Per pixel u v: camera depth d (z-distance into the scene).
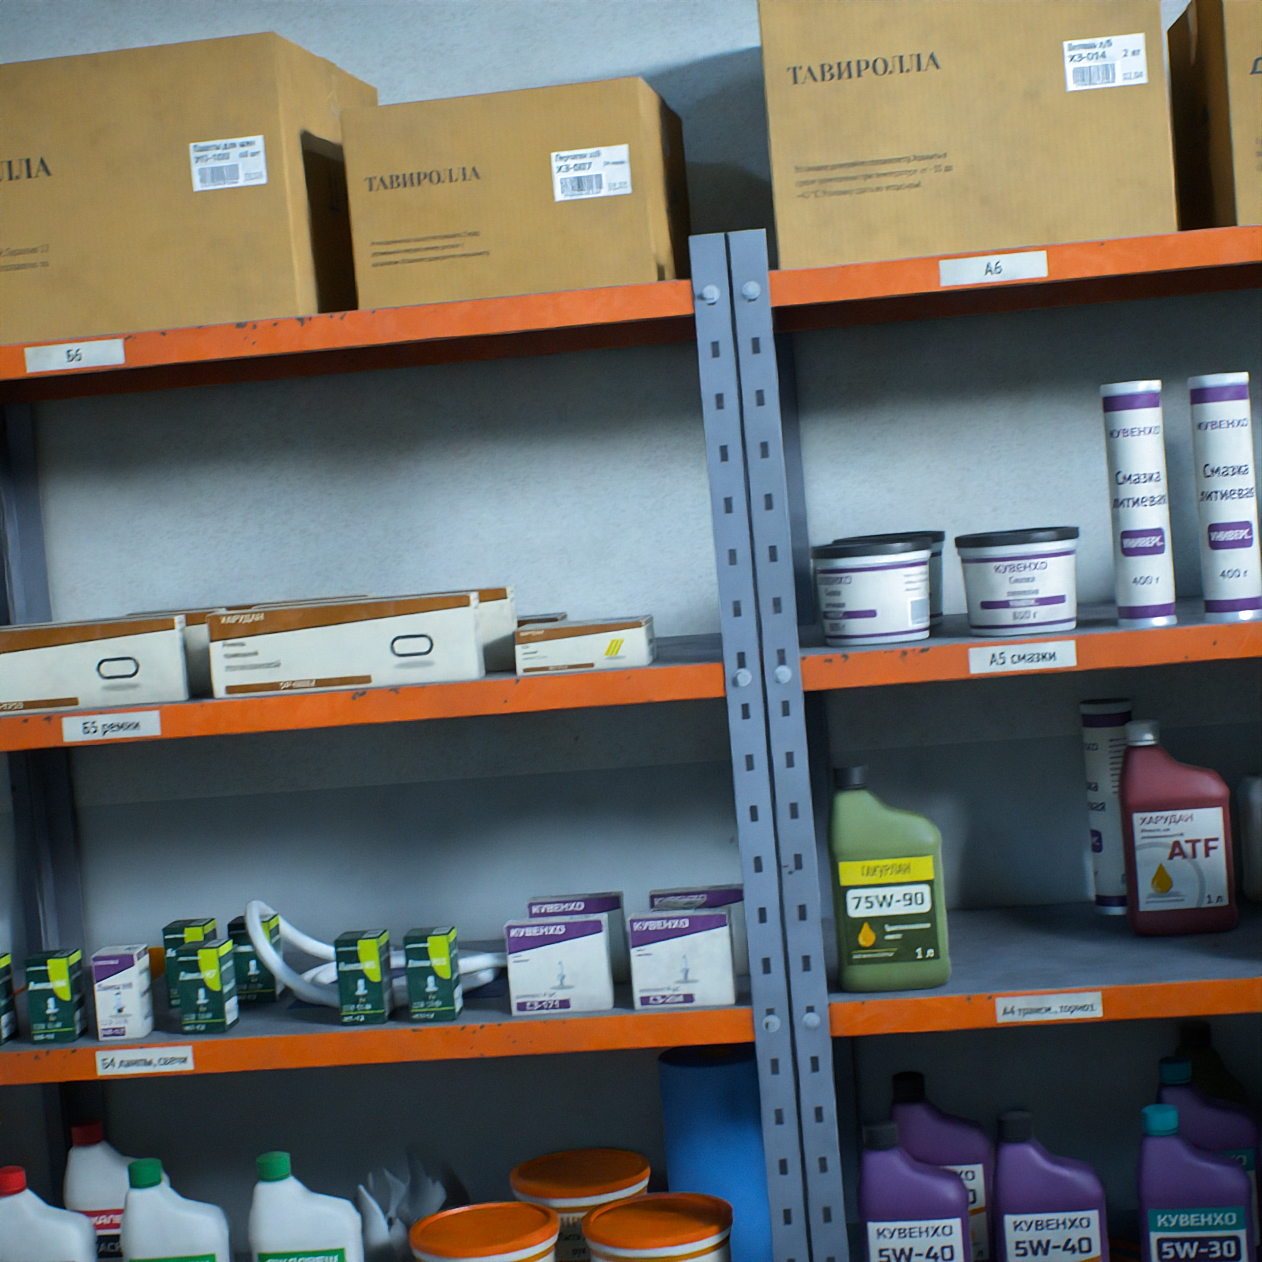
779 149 2.339
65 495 2.883
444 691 2.381
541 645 2.383
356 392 2.835
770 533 2.331
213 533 2.866
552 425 2.812
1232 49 2.275
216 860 2.895
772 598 2.335
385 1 2.797
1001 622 2.347
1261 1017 2.770
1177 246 2.271
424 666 2.393
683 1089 2.673
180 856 2.900
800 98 2.334
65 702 2.446
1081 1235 2.372
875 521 2.778
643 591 2.814
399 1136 2.895
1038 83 2.307
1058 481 2.751
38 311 2.431
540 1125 2.874
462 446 2.825
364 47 2.804
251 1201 2.921
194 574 2.872
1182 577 2.744
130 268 2.412
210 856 2.896
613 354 2.798
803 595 2.779
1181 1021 2.780
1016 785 2.782
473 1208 2.575
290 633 2.408
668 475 2.801
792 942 2.357
